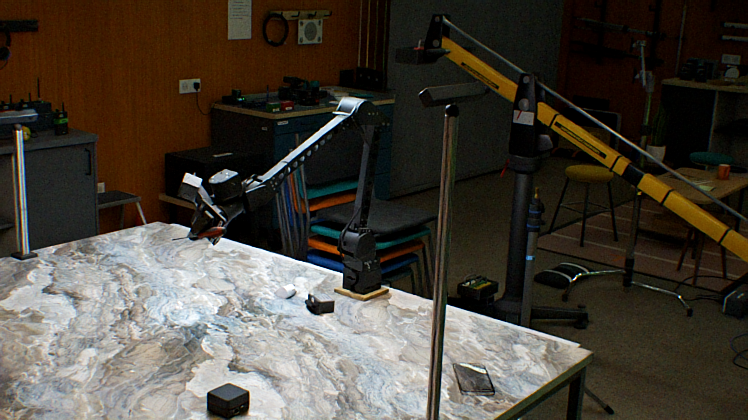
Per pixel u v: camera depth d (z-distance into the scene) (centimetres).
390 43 702.3
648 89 515.8
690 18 901.7
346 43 706.5
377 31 732.6
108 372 221.2
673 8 910.3
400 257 428.9
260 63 640.6
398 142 734.6
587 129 963.1
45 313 255.2
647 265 608.7
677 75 919.4
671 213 670.1
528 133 450.0
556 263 605.9
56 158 473.7
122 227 555.9
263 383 219.1
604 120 952.7
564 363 238.0
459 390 220.1
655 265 609.5
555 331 491.2
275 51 649.5
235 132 601.2
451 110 175.4
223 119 606.2
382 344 244.7
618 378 437.4
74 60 527.1
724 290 566.1
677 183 657.5
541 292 549.9
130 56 556.1
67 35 520.5
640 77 514.1
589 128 961.5
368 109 262.4
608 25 937.5
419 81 740.6
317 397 213.3
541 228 686.9
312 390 216.7
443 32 480.1
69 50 523.3
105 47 541.3
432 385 190.9
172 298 270.7
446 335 252.7
